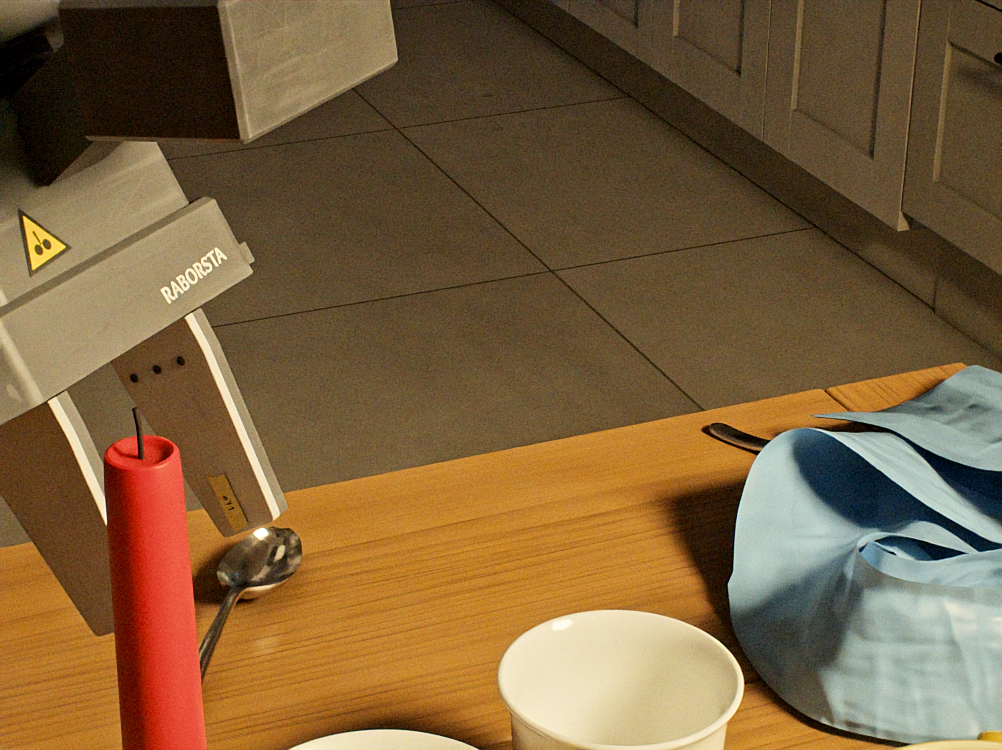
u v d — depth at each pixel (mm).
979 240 2528
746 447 856
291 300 2797
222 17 453
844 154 2780
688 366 2627
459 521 807
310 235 2992
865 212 2891
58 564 542
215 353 572
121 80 472
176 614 487
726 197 3123
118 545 479
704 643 629
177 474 476
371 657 726
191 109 466
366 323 2735
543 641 633
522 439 2457
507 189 3149
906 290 2831
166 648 489
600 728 650
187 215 561
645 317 2753
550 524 805
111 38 468
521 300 2799
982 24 2449
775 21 2887
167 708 496
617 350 2667
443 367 2623
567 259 2919
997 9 2424
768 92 2939
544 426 2486
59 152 517
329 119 3416
